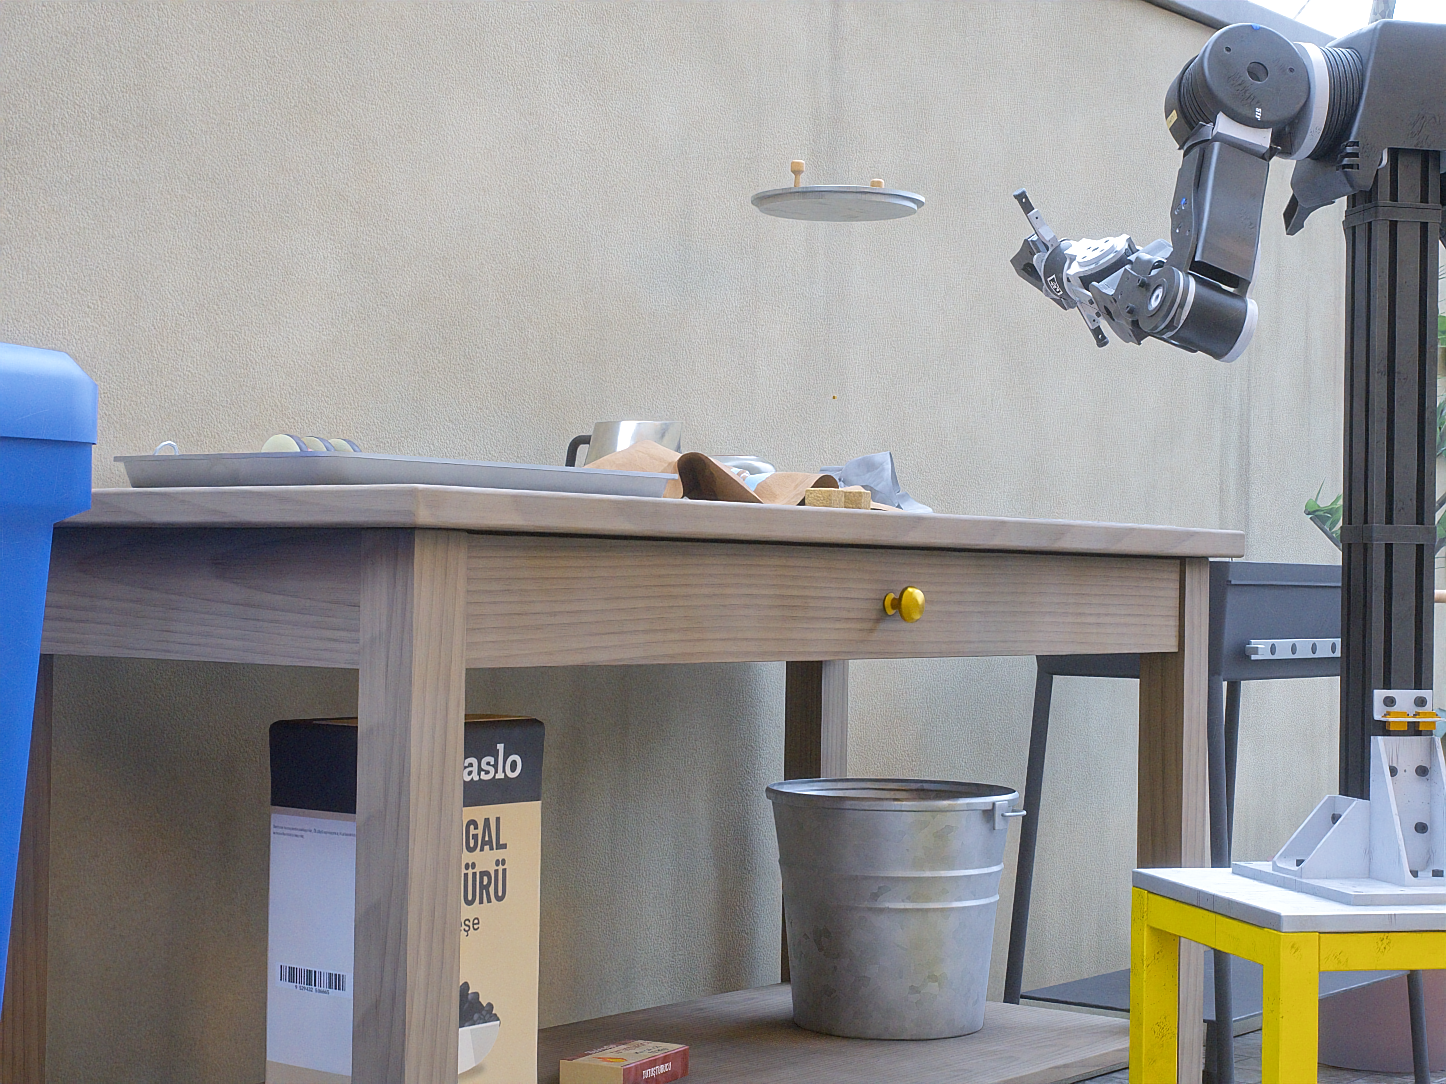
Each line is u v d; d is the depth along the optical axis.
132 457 2.095
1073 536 2.521
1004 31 3.589
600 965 2.908
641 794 2.964
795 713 3.092
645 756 2.970
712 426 3.067
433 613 1.853
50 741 2.175
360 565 1.883
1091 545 2.549
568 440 2.860
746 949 3.125
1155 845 2.788
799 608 2.220
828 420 3.256
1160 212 3.954
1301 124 2.239
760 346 3.142
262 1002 2.505
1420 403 2.267
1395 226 2.260
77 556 2.086
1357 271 2.285
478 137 2.742
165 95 2.404
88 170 2.333
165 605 2.017
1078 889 3.764
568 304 2.859
